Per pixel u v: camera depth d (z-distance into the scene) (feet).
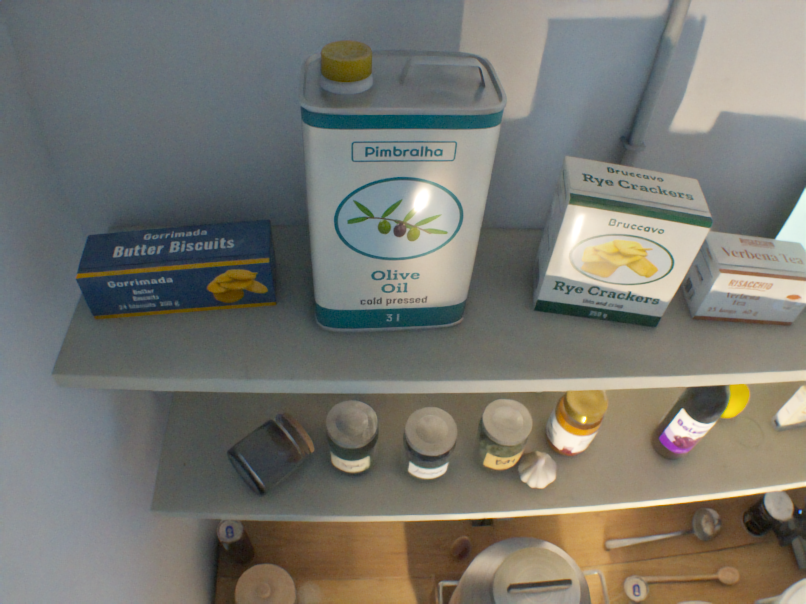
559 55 1.739
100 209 2.091
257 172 2.025
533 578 2.822
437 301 1.806
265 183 2.064
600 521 4.508
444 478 2.751
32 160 1.759
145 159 1.942
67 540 1.960
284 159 1.992
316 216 1.523
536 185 2.134
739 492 2.774
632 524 4.497
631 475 2.807
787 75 1.774
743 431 3.002
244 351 1.798
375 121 1.308
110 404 2.458
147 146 1.903
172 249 1.783
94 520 2.213
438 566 4.213
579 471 2.811
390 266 1.669
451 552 4.194
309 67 1.424
